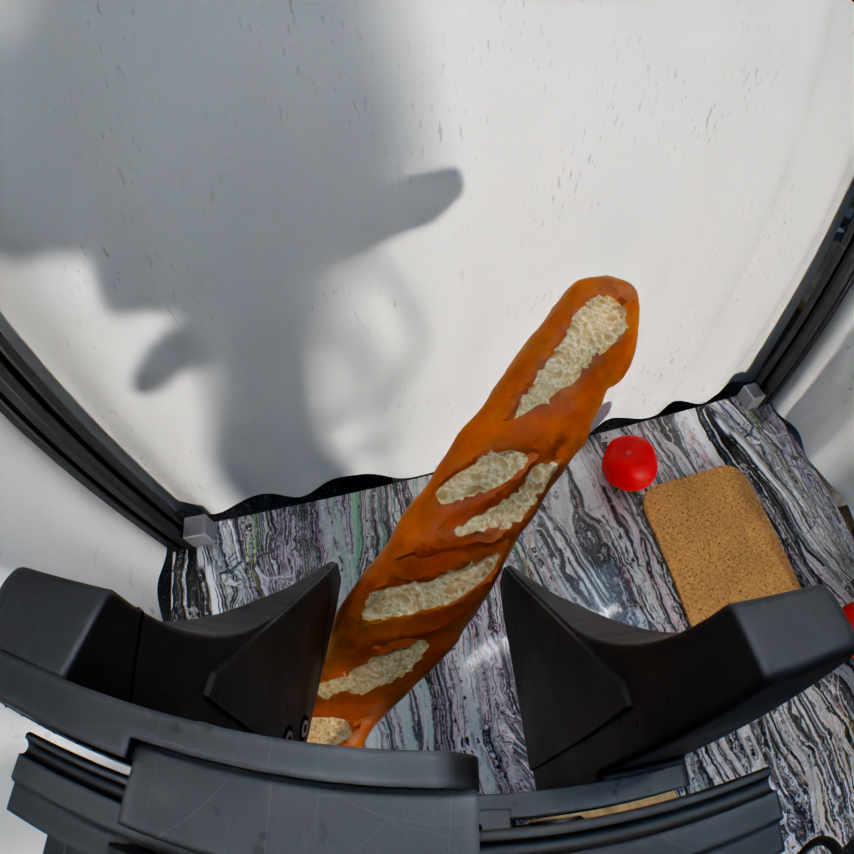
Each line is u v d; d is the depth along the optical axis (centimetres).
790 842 18.1
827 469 40.6
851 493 37.6
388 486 46.7
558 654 8.4
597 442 48.1
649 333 37.9
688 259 30.8
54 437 24.8
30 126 12.6
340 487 141.1
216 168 18.7
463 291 28.6
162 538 40.1
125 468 33.5
